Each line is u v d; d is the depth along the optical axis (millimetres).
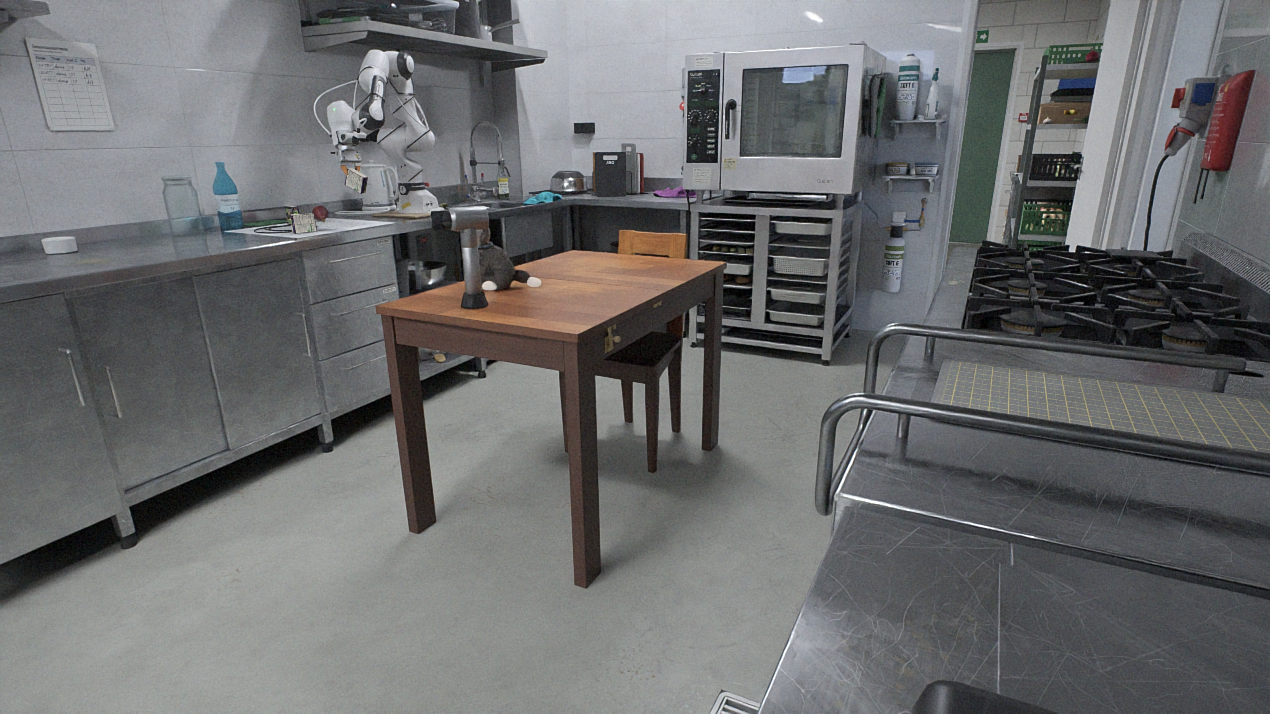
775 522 2310
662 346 2655
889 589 617
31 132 2361
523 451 2839
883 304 4330
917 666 528
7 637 1808
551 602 1926
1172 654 533
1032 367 1187
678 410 2958
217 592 1979
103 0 2495
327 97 3370
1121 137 3671
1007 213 6804
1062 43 6853
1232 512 736
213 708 1579
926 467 839
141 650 1759
